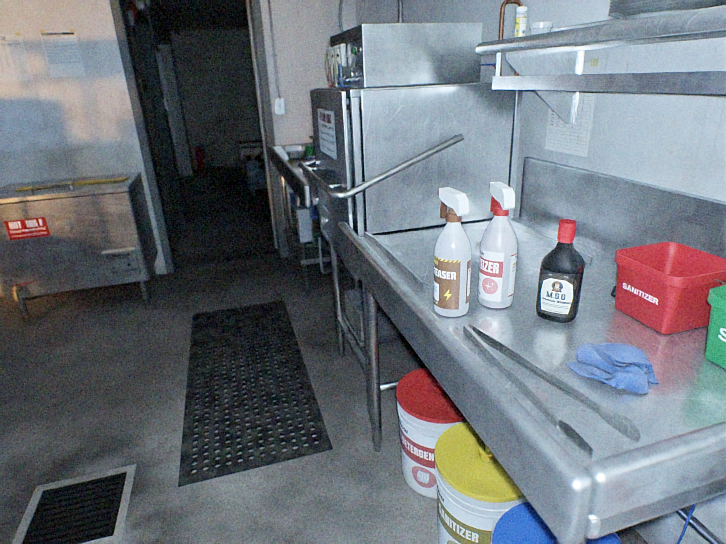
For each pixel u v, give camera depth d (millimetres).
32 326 3055
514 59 1398
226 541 1557
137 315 3139
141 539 1576
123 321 3067
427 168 1681
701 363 896
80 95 3231
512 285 1125
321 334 2801
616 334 1007
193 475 1815
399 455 1880
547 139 1665
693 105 1134
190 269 3884
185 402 2250
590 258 1371
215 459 1902
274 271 3763
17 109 3156
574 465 589
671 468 602
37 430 2108
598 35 1006
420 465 1635
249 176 6233
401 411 1630
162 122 5058
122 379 2454
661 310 981
